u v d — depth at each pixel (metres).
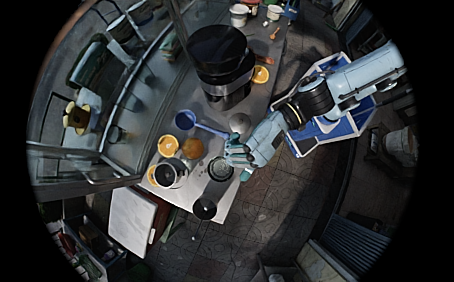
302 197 1.221
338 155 1.259
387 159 0.916
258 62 0.522
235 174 0.466
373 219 0.708
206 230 1.214
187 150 0.445
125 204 0.570
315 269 0.734
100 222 1.233
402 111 1.076
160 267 1.140
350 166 1.229
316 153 1.276
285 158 1.285
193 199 0.459
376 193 1.133
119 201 0.573
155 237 0.664
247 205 1.238
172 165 0.353
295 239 1.152
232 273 1.116
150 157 0.484
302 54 1.449
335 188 1.208
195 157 0.458
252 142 0.259
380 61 0.120
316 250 0.925
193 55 0.229
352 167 1.225
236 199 1.251
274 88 1.387
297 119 0.258
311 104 0.253
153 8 0.304
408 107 0.878
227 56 0.226
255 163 0.282
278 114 0.269
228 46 0.229
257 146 0.267
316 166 1.258
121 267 0.987
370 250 0.420
